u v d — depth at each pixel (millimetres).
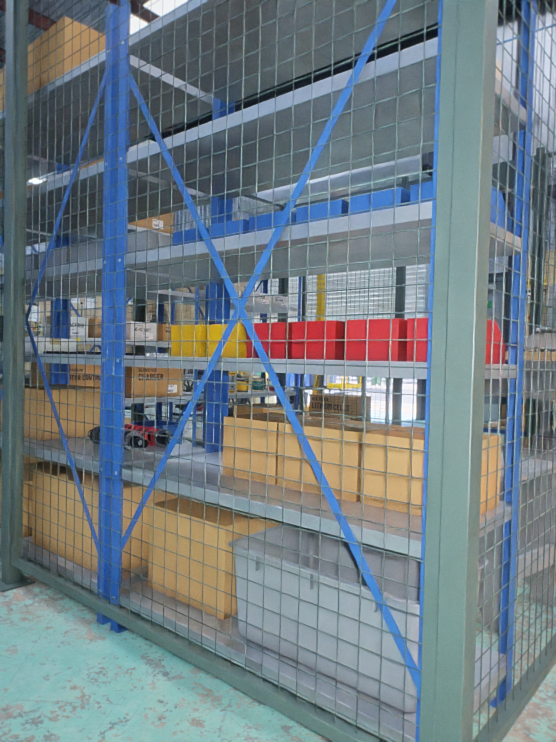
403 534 1111
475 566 965
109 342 1738
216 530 1563
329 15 1489
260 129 1400
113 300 1743
